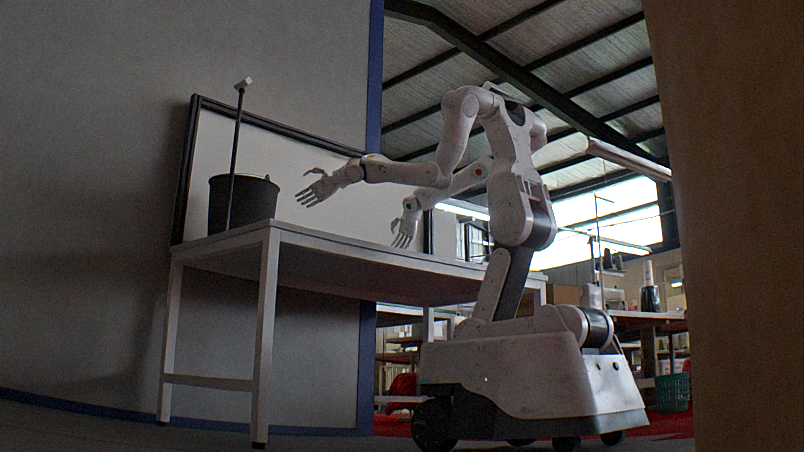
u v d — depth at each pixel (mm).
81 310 2358
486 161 2781
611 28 11427
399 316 4346
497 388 1788
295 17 3729
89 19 2917
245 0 3551
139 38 3051
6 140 2450
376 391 13564
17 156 2455
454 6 11632
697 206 149
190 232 2762
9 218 2328
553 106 12753
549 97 12912
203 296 2726
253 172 3097
